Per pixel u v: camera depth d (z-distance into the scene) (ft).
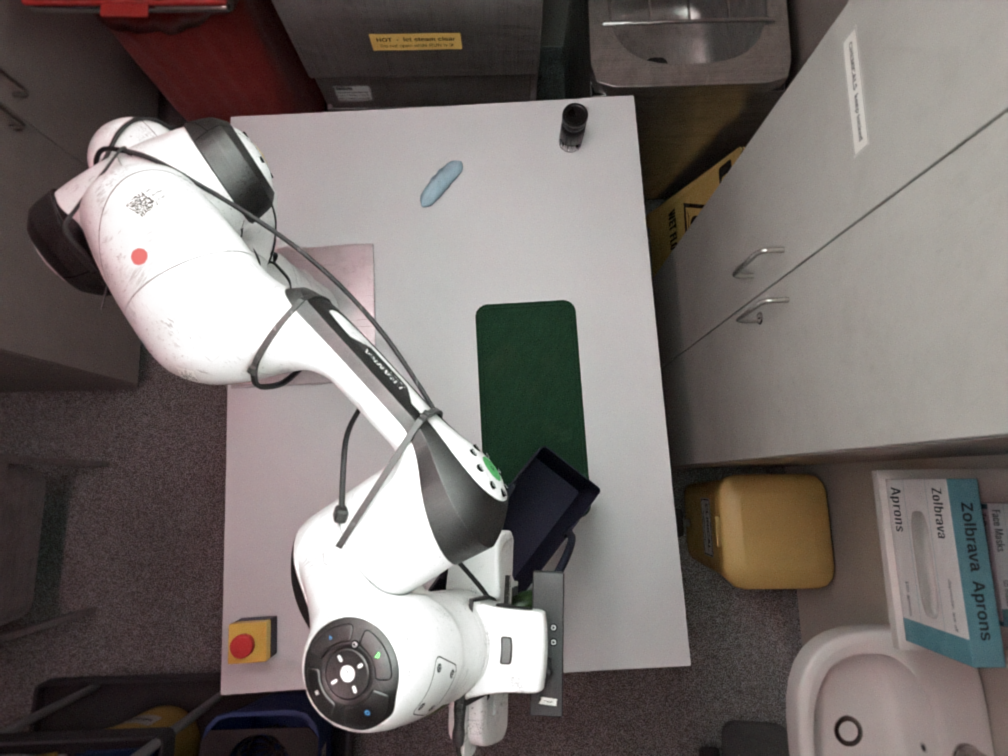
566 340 4.058
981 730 3.776
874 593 4.950
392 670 1.287
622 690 6.435
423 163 4.281
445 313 4.105
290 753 5.101
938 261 2.189
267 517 3.893
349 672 1.304
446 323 4.094
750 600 6.575
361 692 1.288
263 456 3.956
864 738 4.147
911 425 2.347
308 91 6.466
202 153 1.827
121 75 6.522
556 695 1.810
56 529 6.734
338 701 1.299
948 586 3.063
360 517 1.484
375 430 3.979
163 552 6.688
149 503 6.774
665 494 3.903
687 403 5.220
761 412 3.709
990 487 3.534
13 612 5.655
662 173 6.394
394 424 1.512
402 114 4.342
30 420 6.930
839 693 4.191
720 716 6.391
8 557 5.587
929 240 2.233
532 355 4.042
